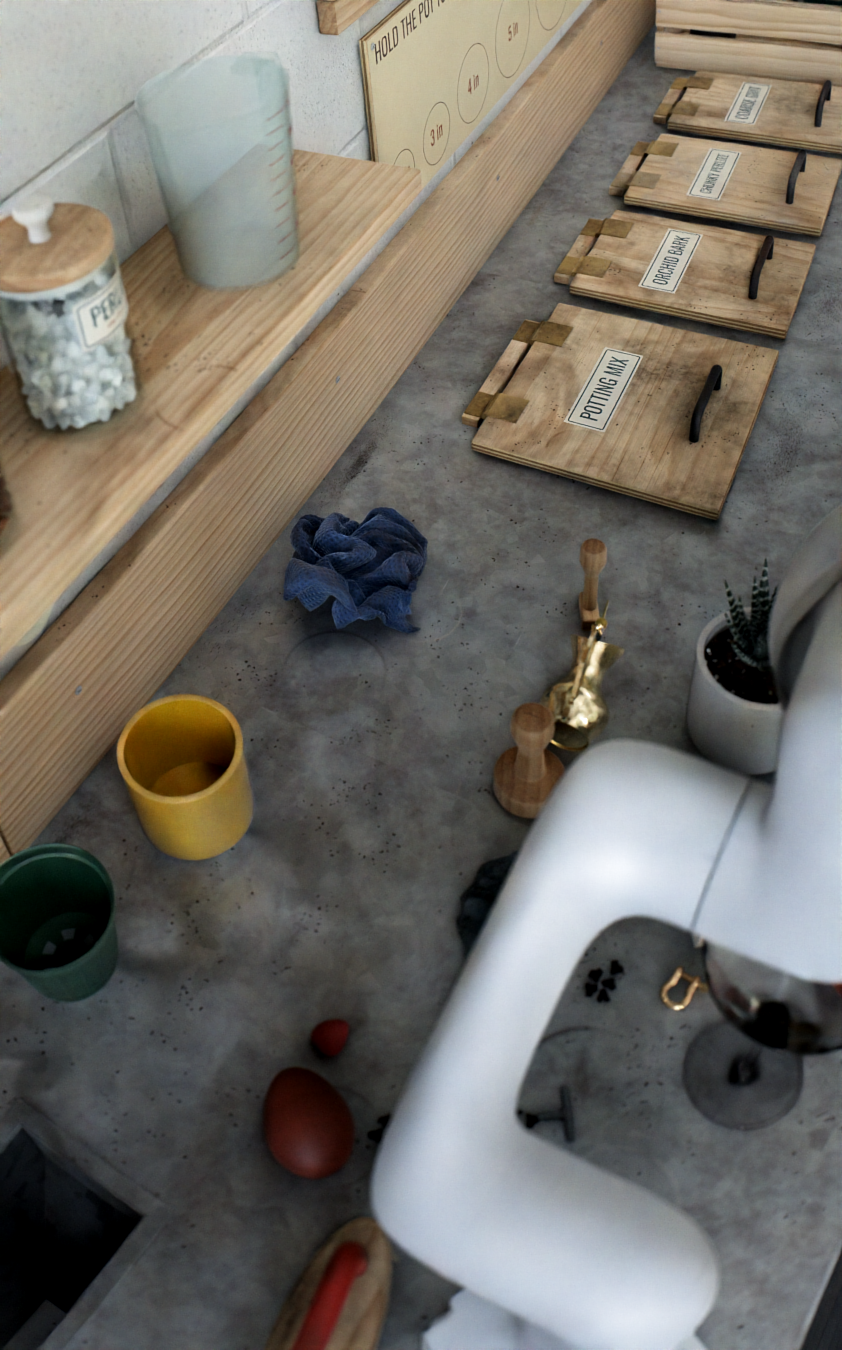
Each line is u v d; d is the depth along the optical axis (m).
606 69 1.816
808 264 1.323
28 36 0.799
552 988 0.484
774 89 1.691
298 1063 0.730
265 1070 0.731
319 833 0.885
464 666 0.992
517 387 1.262
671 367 1.230
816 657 0.477
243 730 0.987
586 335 1.310
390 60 1.216
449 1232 0.420
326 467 1.238
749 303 1.289
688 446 1.126
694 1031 0.676
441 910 0.806
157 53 0.916
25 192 0.825
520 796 0.847
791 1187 0.562
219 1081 0.730
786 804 0.441
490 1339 0.491
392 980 0.768
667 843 0.481
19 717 0.887
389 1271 0.553
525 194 1.595
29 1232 0.758
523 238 1.536
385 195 0.925
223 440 1.087
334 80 1.151
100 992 0.806
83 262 0.683
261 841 0.891
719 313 1.287
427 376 1.341
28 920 0.850
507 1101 0.463
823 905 0.425
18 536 0.682
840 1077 0.614
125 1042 0.769
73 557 0.664
